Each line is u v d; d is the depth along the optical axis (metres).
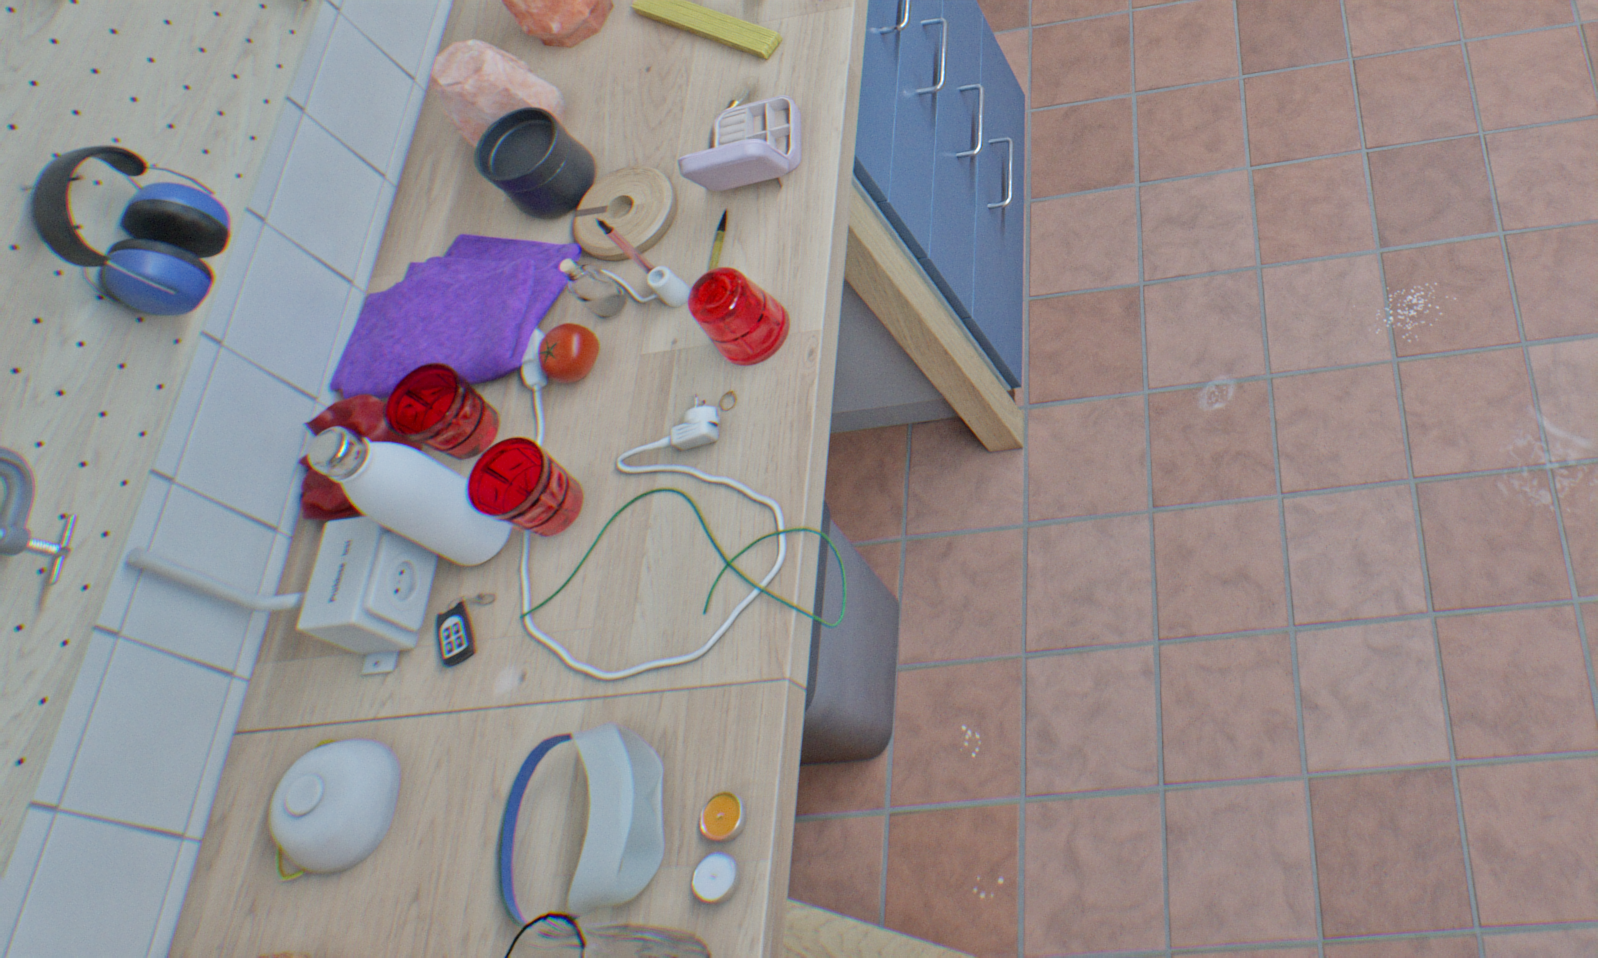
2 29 1.382
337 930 1.391
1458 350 2.429
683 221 1.775
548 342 1.652
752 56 1.901
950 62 2.366
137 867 1.402
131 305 1.439
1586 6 2.749
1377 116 2.714
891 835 2.198
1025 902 2.108
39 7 1.424
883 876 2.170
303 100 1.777
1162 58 2.898
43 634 1.326
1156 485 2.412
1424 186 2.612
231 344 1.612
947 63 2.349
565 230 1.808
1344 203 2.628
